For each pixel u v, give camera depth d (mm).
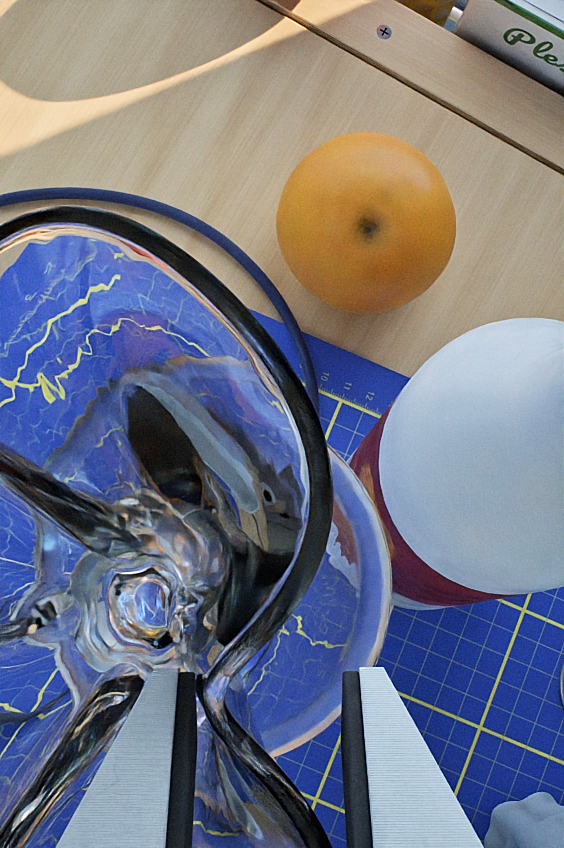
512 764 605
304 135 648
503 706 609
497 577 447
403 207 576
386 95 656
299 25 657
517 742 607
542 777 605
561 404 375
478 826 599
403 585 540
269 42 654
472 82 661
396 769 166
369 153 582
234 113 646
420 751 169
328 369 627
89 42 644
